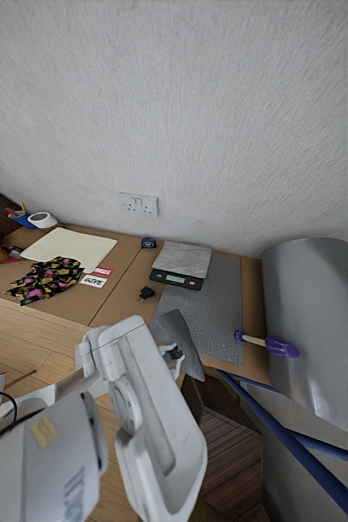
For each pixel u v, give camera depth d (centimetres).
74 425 9.2
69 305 43.5
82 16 17.3
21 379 76.0
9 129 33.7
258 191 32.2
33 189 54.5
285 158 25.2
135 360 15.9
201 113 22.6
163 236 62.6
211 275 50.6
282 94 18.9
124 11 16.3
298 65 16.6
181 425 13.2
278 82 18.1
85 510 7.4
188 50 17.6
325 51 15.5
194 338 37.6
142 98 22.7
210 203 38.9
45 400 39.9
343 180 26.1
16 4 17.7
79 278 49.9
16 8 17.9
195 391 61.0
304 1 13.5
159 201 43.2
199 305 43.4
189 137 26.0
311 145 22.8
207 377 78.5
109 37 18.2
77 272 51.4
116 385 13.8
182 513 9.2
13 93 26.7
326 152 23.1
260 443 43.8
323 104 18.8
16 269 52.5
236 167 28.7
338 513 33.2
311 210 33.2
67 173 42.2
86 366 13.8
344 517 32.2
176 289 47.0
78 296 45.4
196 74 19.1
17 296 44.5
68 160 37.7
